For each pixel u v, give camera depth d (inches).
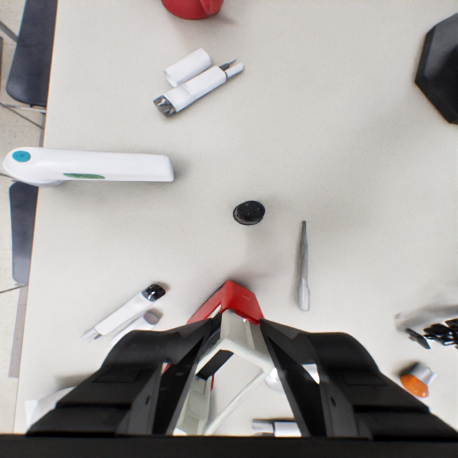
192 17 6.87
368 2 7.14
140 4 6.92
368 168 7.26
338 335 2.25
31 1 17.67
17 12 34.56
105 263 7.07
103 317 7.11
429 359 7.48
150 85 6.99
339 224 7.28
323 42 7.12
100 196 7.02
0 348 35.66
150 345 2.04
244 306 4.91
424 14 7.20
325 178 7.23
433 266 7.41
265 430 7.00
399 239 7.35
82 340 6.79
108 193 7.03
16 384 35.87
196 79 6.57
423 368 7.11
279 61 7.10
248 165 7.14
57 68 6.89
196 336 3.20
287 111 7.14
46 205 6.98
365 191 7.28
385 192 7.30
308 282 7.29
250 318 4.53
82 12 6.88
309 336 2.20
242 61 7.06
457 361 7.51
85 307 7.09
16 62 17.78
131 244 7.08
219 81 6.77
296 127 7.16
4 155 34.99
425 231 7.37
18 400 7.09
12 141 34.98
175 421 2.24
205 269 7.18
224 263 7.19
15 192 17.98
